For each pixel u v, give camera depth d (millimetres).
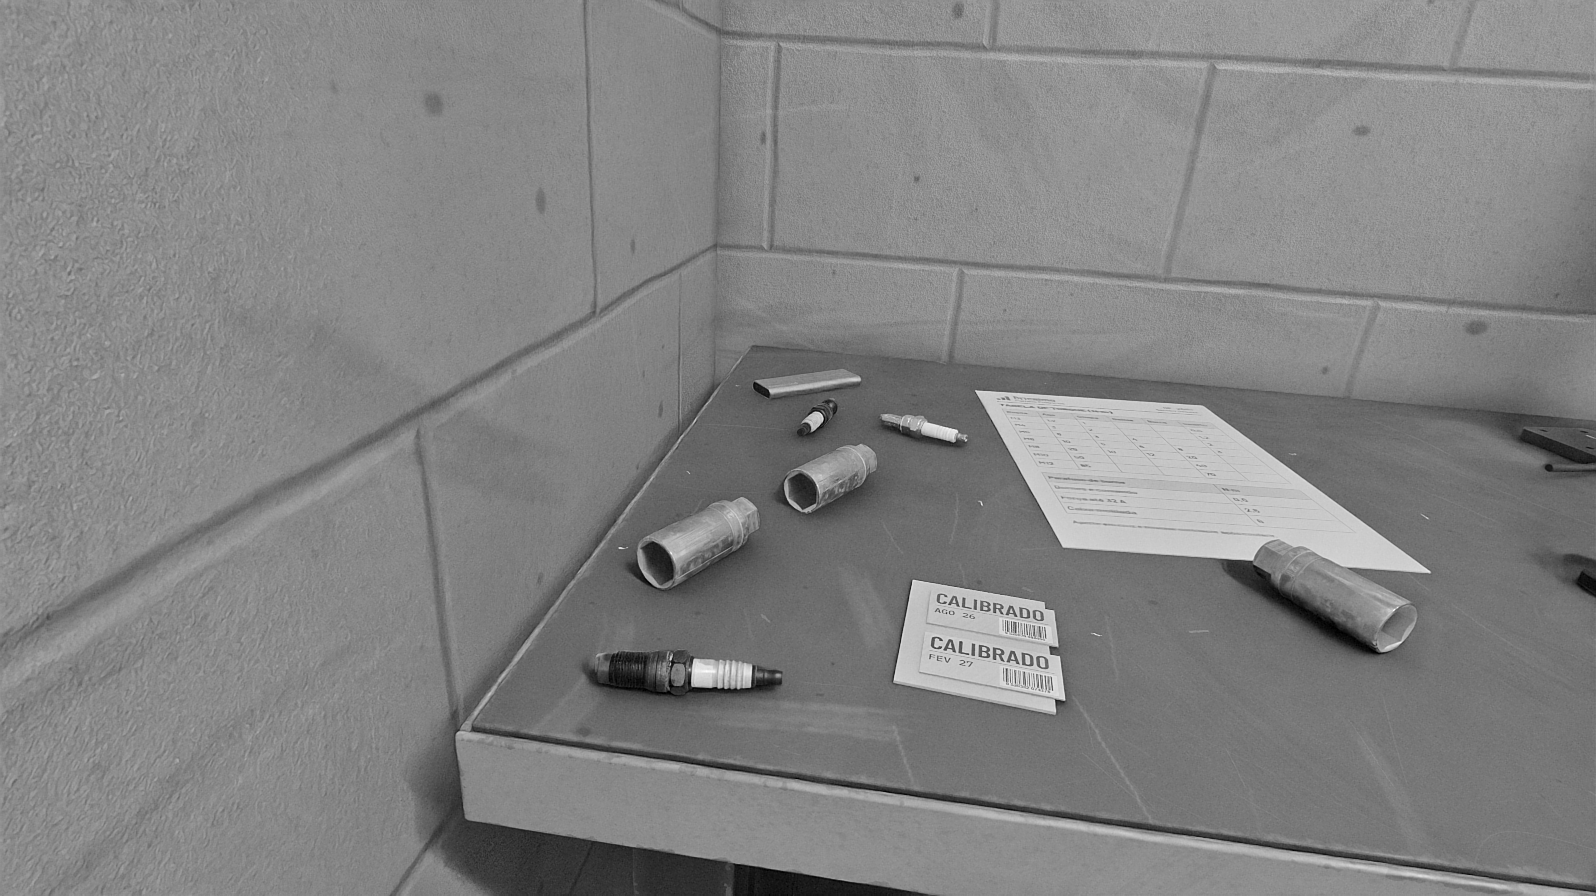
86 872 195
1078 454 588
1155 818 270
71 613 185
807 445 577
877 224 796
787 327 846
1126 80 721
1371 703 334
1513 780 295
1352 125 709
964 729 306
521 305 399
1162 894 272
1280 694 337
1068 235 775
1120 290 787
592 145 469
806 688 324
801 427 578
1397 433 680
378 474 296
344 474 277
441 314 328
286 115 235
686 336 736
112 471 192
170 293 203
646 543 383
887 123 761
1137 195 754
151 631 207
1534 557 471
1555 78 675
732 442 575
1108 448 604
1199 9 694
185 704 220
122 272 189
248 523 236
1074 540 458
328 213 256
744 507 425
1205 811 274
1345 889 261
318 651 273
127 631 200
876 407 668
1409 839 267
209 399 218
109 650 195
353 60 261
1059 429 639
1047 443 607
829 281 823
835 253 812
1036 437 618
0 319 164
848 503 490
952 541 450
